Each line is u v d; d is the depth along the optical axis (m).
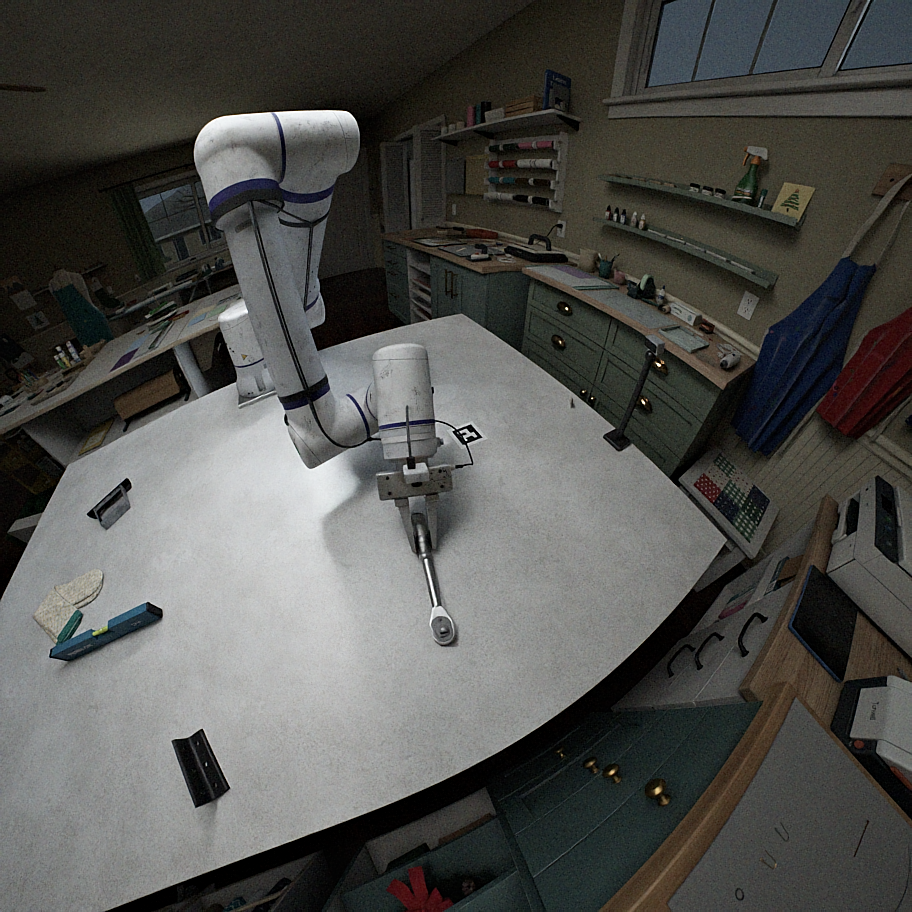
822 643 0.323
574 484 0.698
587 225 1.428
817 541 0.490
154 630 0.406
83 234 1.945
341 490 0.685
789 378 0.760
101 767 0.219
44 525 0.521
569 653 0.445
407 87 1.934
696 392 0.910
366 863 0.427
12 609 0.344
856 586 0.354
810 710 0.190
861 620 0.335
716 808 0.152
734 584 0.999
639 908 0.108
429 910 0.266
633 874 0.147
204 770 0.258
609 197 1.204
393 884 0.298
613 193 1.170
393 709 0.385
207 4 0.572
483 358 1.066
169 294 2.060
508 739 0.349
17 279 1.705
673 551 0.563
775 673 0.319
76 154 1.275
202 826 0.206
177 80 0.995
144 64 0.764
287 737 0.329
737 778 0.166
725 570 0.968
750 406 0.945
